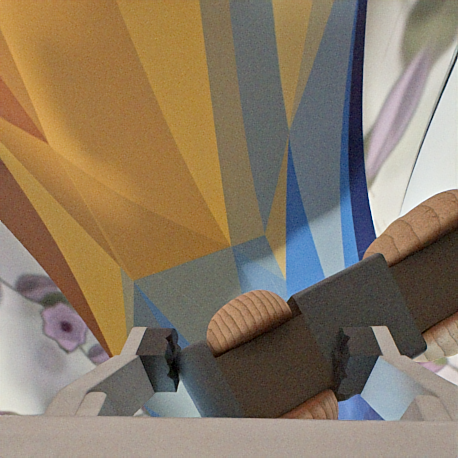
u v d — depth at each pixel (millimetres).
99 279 323
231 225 305
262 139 285
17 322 343
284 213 301
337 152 289
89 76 280
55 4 275
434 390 74
